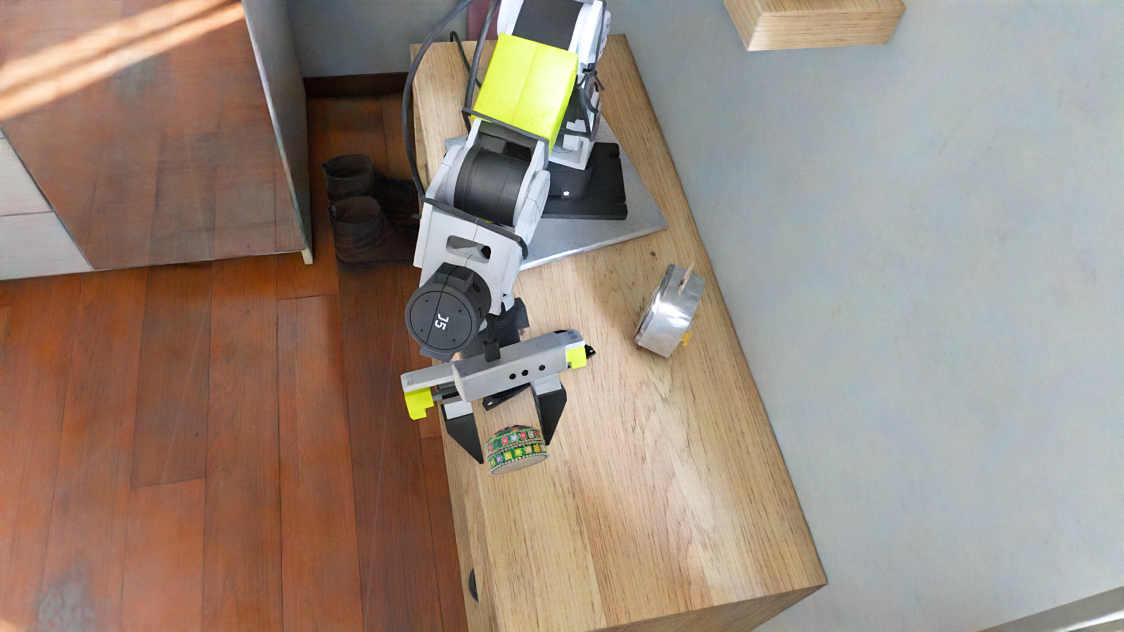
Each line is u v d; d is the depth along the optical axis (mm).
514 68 633
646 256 1000
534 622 747
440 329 590
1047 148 476
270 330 1732
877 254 659
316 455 1588
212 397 1633
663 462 849
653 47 1125
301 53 2006
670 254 1005
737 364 926
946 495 604
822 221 737
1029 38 480
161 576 1433
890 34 603
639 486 832
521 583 766
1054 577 506
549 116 625
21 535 1445
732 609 811
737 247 926
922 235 600
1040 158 482
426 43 659
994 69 511
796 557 806
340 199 1800
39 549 1435
